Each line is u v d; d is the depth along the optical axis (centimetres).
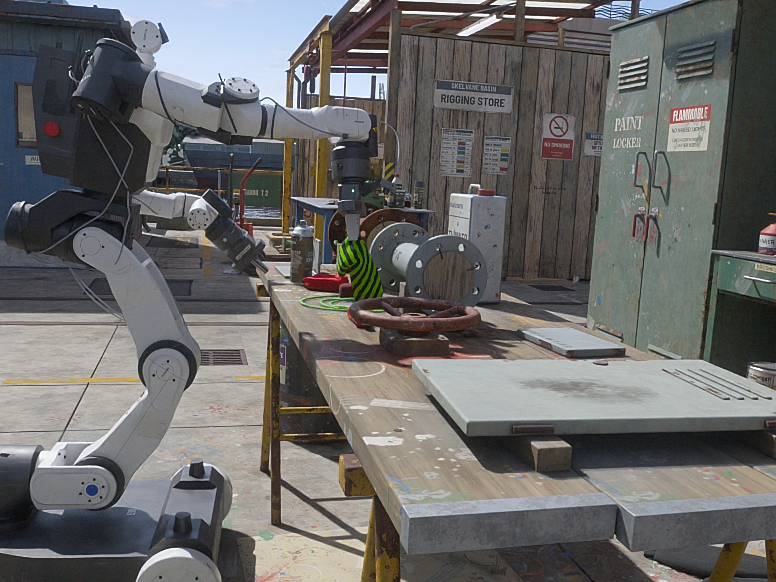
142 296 185.6
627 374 114.3
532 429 89.3
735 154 312.7
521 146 820.3
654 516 77.1
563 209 843.7
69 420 321.2
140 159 177.8
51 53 170.6
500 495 80.1
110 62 157.9
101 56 158.0
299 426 307.1
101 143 171.3
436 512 75.2
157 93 158.4
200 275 766.5
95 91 156.0
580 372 114.1
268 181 1438.7
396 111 781.5
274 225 1478.8
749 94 310.0
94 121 171.9
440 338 143.0
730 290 292.9
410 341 140.7
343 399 111.5
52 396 351.3
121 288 183.1
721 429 95.3
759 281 271.9
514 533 76.9
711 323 305.4
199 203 217.0
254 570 207.9
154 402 186.3
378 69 1477.8
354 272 173.9
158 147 184.5
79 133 172.4
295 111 167.1
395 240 205.7
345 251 172.7
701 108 324.7
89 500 187.2
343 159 170.9
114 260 180.8
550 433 90.8
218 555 215.1
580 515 78.5
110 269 181.0
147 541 185.8
